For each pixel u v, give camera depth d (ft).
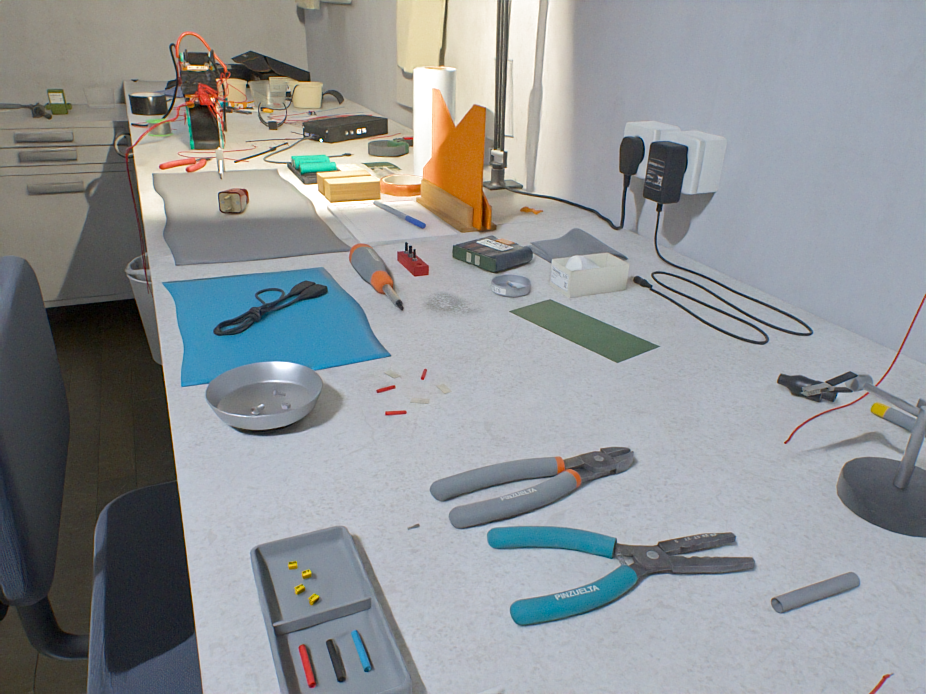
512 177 4.761
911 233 2.367
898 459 1.866
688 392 2.157
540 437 1.911
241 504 1.630
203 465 1.762
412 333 2.490
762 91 2.828
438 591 1.405
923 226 2.328
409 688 1.165
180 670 2.310
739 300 2.847
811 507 1.676
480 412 2.020
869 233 2.500
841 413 2.069
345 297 2.759
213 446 1.837
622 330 2.551
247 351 2.318
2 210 7.481
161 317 2.557
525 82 4.489
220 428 1.913
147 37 8.961
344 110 7.367
